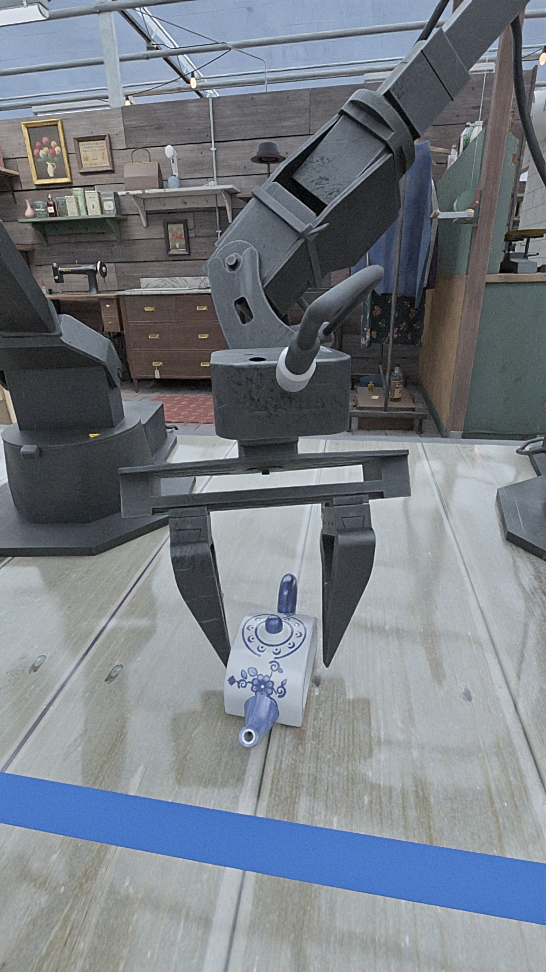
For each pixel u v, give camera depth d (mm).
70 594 334
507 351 2317
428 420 3038
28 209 3764
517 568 350
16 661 277
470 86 3068
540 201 5698
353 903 166
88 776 212
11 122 3634
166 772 213
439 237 3036
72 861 181
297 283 256
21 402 411
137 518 416
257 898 169
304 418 152
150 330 3681
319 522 421
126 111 3470
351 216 244
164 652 281
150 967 152
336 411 153
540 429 2446
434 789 203
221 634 238
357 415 2807
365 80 4635
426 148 2307
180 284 3903
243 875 175
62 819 195
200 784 207
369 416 2797
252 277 233
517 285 2191
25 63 4655
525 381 2361
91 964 153
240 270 235
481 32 215
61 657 279
